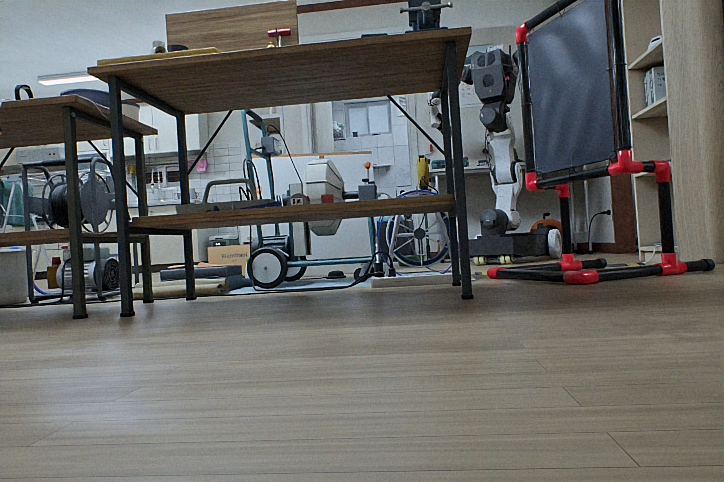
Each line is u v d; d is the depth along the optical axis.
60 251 6.622
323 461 0.458
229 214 1.707
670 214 1.924
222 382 0.761
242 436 0.533
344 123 6.804
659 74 2.652
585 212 4.438
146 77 1.754
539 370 0.715
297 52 1.617
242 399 0.666
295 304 1.758
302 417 0.580
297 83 1.921
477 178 4.535
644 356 0.754
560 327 1.025
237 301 1.998
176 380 0.791
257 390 0.705
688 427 0.482
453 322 1.170
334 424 0.551
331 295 1.997
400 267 3.834
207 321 1.461
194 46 2.224
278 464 0.458
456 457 0.448
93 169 2.459
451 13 4.567
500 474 0.411
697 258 2.340
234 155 6.958
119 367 0.913
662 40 2.377
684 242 2.346
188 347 1.068
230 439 0.526
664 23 2.361
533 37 2.312
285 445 0.501
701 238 2.339
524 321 1.122
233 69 1.731
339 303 1.703
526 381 0.665
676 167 2.352
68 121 1.742
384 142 6.748
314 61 1.705
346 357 0.876
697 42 2.346
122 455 0.502
